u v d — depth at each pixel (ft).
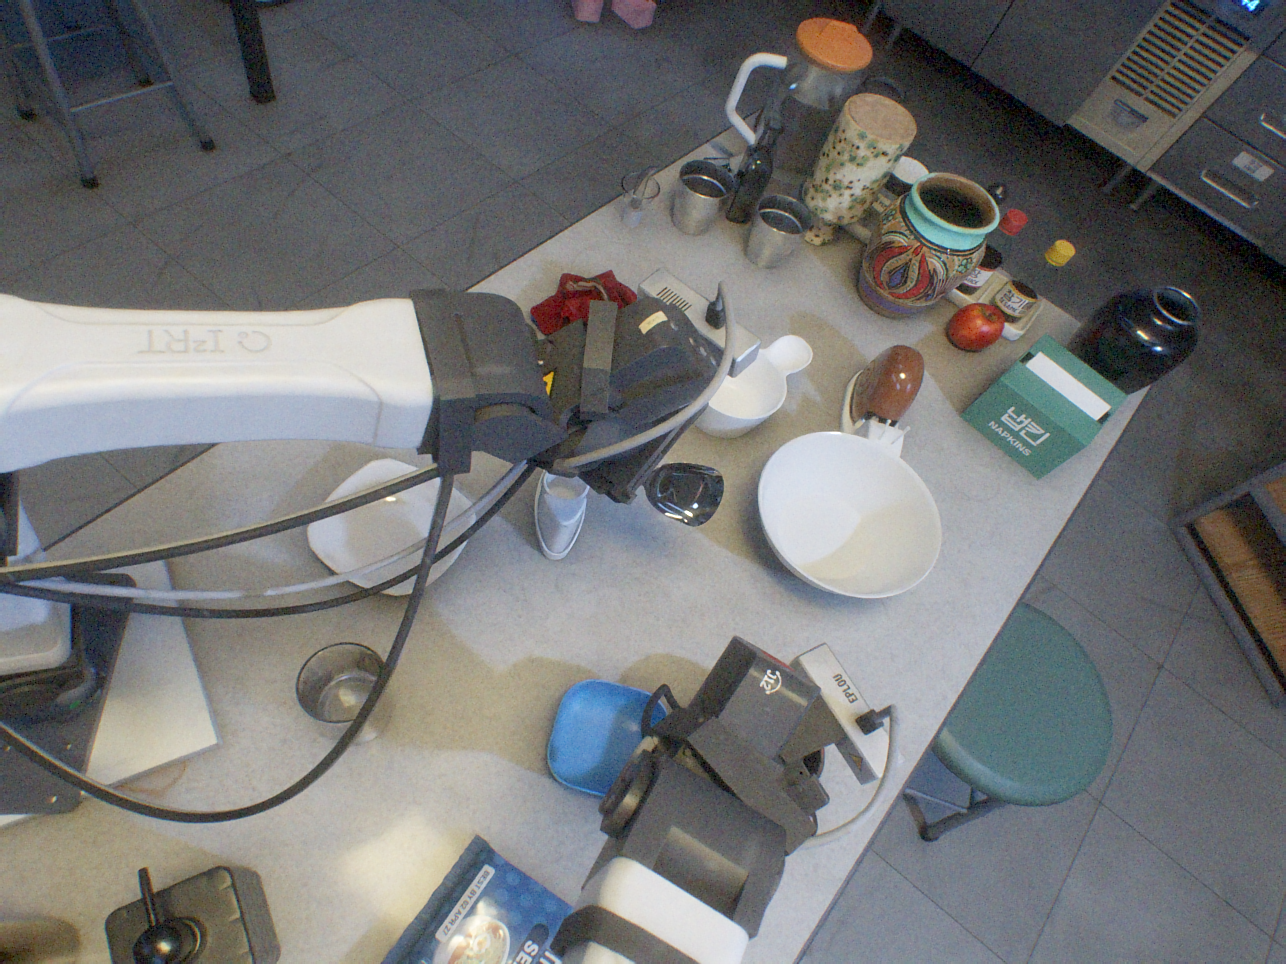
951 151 8.772
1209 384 7.807
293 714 2.278
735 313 3.431
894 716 1.524
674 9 8.920
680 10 8.937
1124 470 6.974
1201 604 6.431
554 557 2.659
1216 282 8.680
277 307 5.850
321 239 6.245
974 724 3.769
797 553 2.870
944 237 3.162
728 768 1.314
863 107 3.240
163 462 5.093
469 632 2.505
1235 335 8.289
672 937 1.056
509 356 1.307
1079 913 4.996
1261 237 8.245
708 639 2.672
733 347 1.450
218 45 7.037
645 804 1.167
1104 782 5.473
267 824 2.133
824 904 2.348
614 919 1.044
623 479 1.838
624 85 8.049
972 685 3.869
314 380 1.166
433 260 6.393
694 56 8.565
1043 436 3.202
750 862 1.163
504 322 1.343
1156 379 3.337
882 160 3.241
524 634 2.541
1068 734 3.855
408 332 1.259
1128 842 5.299
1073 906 5.009
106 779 2.061
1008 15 8.266
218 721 2.226
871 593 2.635
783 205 3.528
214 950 1.707
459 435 1.299
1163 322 3.176
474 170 6.989
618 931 1.034
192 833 2.086
